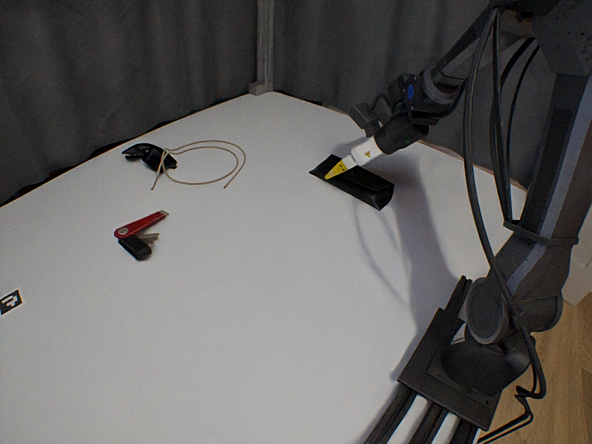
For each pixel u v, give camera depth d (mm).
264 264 497
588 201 196
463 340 307
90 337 374
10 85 499
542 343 1208
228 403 333
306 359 383
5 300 393
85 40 585
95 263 472
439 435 305
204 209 588
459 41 318
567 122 179
